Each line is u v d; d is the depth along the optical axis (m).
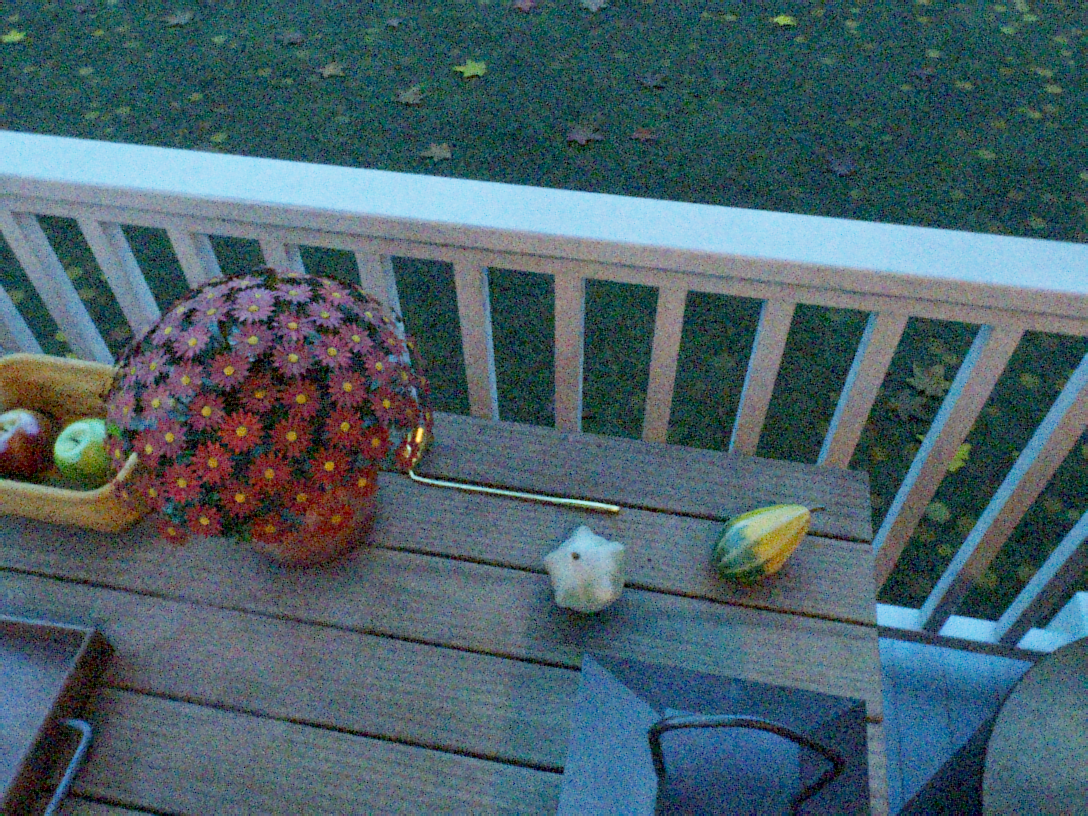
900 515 1.308
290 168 1.090
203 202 1.062
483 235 1.019
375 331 0.808
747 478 0.989
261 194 1.055
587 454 1.014
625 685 0.523
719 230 1.002
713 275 1.029
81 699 0.816
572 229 1.006
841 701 0.534
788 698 0.530
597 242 0.996
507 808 0.761
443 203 1.040
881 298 1.009
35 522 0.960
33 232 1.225
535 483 0.987
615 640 0.863
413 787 0.774
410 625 0.875
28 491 0.878
